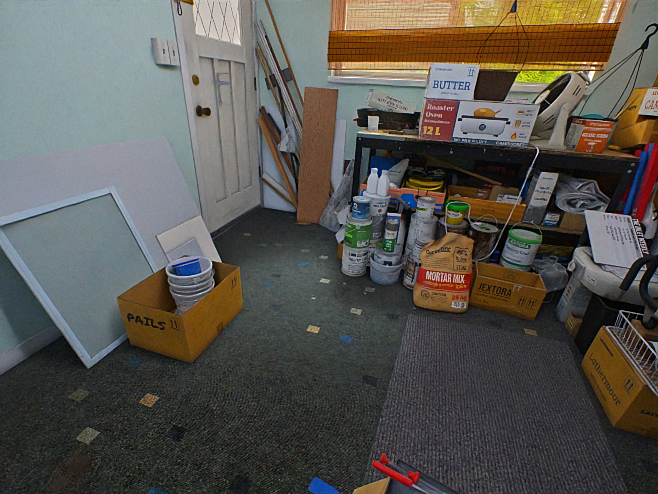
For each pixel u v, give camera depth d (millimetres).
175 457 1014
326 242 2490
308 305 1757
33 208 1199
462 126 1791
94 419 1113
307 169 2692
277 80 2535
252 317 1643
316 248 2388
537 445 1103
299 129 2633
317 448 1062
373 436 1108
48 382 1237
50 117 1266
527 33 1975
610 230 1561
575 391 1318
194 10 1895
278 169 2922
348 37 2279
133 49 1548
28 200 1198
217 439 1072
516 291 1700
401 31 2174
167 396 1208
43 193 1245
